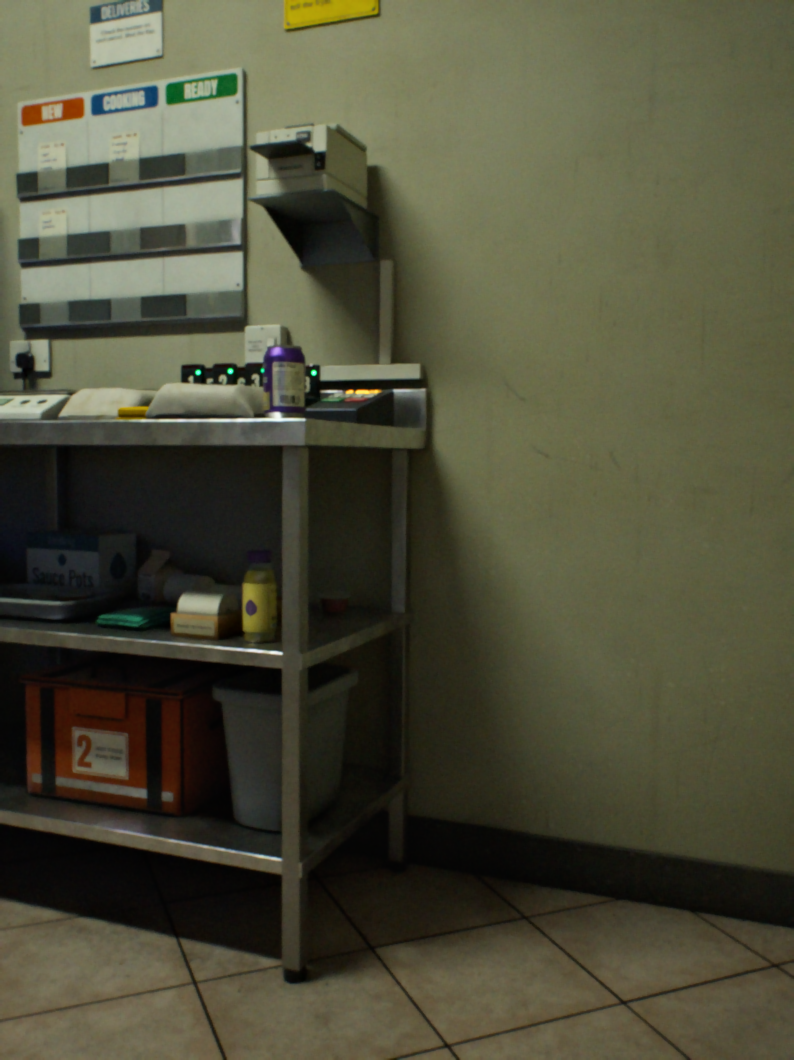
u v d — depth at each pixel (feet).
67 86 7.357
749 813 5.905
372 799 6.071
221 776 6.122
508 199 6.192
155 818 5.721
